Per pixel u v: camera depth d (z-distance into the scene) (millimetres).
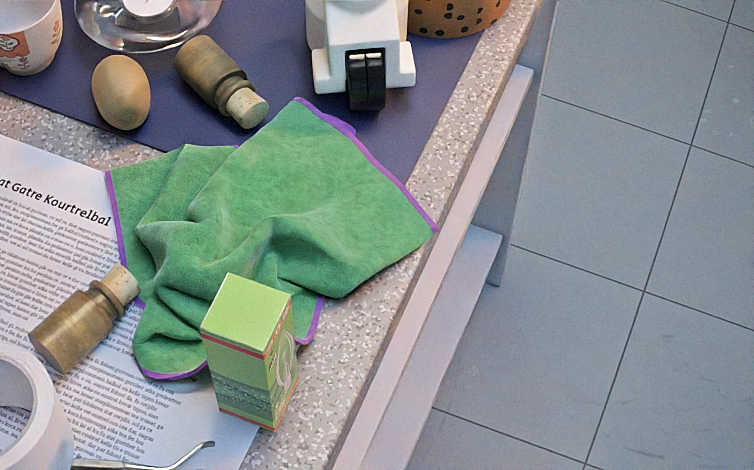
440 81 865
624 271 1837
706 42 2087
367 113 849
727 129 1986
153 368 733
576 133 1973
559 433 1696
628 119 1991
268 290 650
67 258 785
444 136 843
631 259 1849
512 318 1791
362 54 807
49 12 814
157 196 790
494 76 872
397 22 803
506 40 891
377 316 768
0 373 700
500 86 875
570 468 1668
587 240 1865
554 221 1882
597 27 2098
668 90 2027
